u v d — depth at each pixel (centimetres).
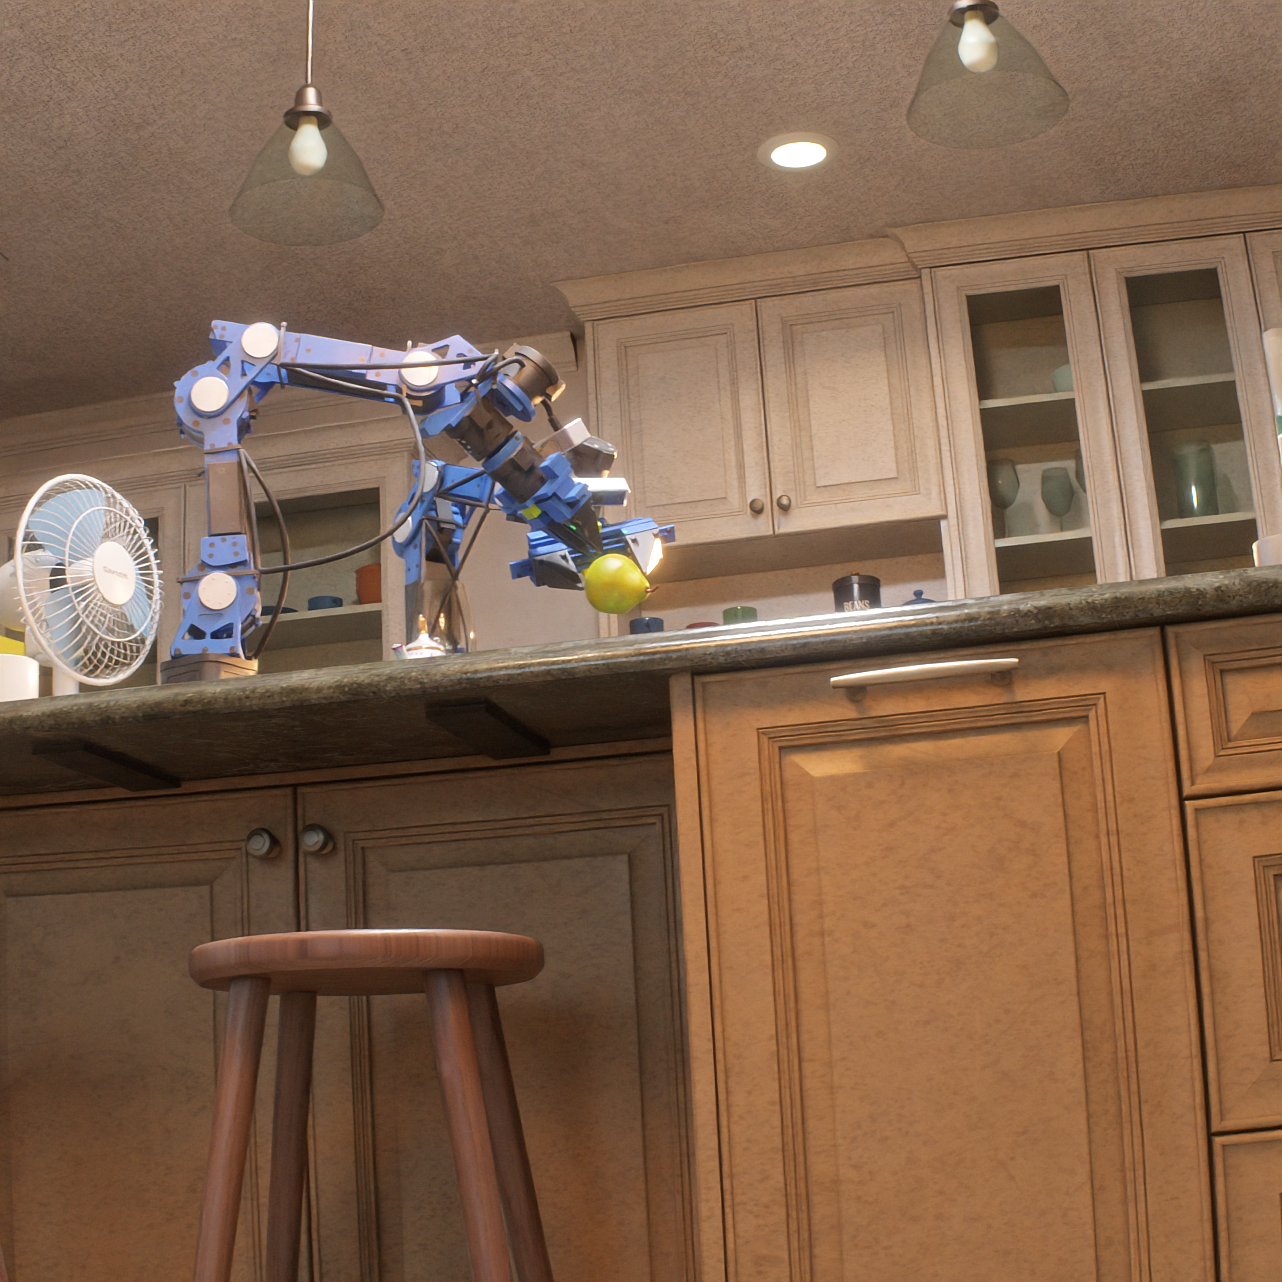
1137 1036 163.6
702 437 461.0
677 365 466.6
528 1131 200.8
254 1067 167.3
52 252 437.8
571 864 206.6
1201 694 169.4
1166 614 169.1
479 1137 162.7
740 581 480.0
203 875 216.3
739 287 465.3
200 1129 208.8
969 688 174.4
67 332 481.6
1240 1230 158.0
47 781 216.1
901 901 171.2
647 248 456.9
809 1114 169.6
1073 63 380.1
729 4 356.3
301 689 185.1
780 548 461.6
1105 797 169.6
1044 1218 161.8
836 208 440.8
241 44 359.3
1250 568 170.3
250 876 214.1
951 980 168.6
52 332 480.9
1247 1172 159.1
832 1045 169.6
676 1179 196.7
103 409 528.4
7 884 221.8
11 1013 217.0
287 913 212.5
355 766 214.2
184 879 216.6
